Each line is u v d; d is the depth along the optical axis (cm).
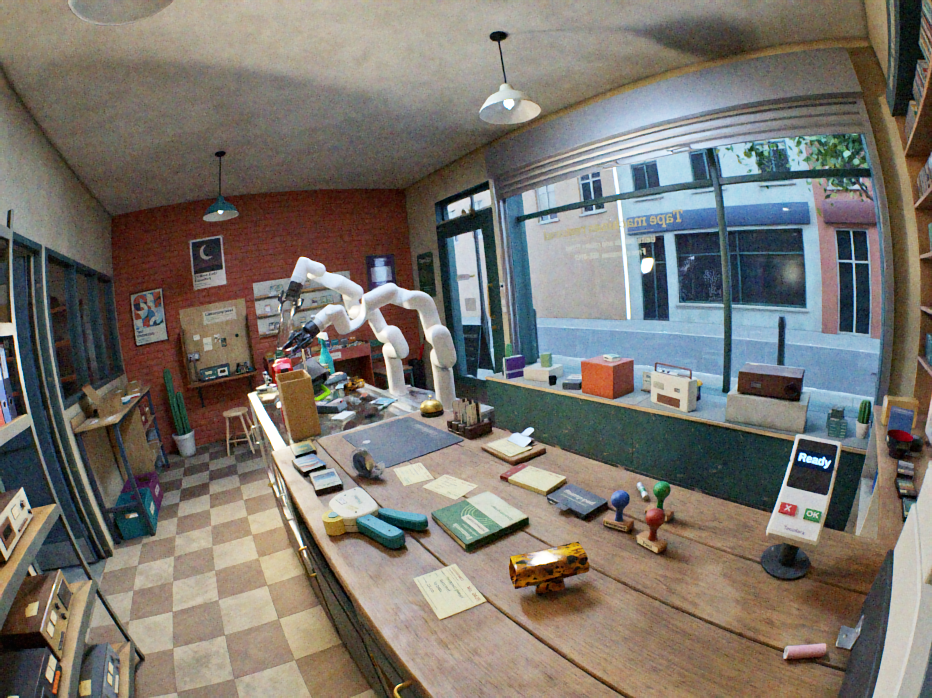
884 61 66.5
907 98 49.6
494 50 191.2
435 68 209.4
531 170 322.6
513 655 39.7
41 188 122.3
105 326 316.4
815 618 29.7
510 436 108.7
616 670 34.4
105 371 268.7
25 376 131.9
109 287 304.7
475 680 36.3
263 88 188.3
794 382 160.1
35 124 92.0
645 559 53.3
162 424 370.3
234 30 120.7
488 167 352.3
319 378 177.3
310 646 134.9
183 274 369.8
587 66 209.1
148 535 208.1
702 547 52.3
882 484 64.6
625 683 32.2
